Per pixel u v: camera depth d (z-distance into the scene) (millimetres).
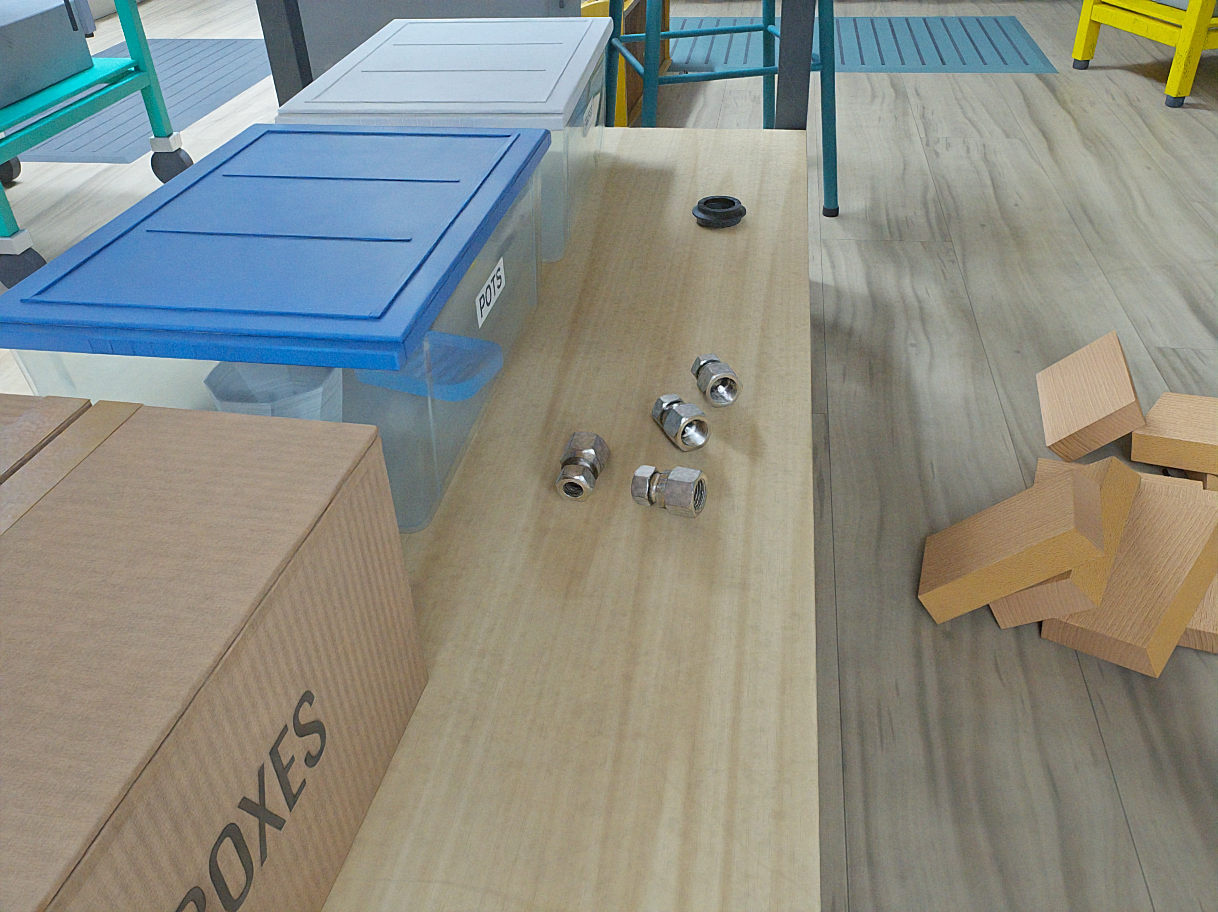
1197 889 656
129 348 551
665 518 637
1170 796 713
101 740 303
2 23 1458
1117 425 1003
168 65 2522
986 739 759
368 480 434
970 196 1649
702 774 478
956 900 655
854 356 1235
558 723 505
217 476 413
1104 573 792
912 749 754
